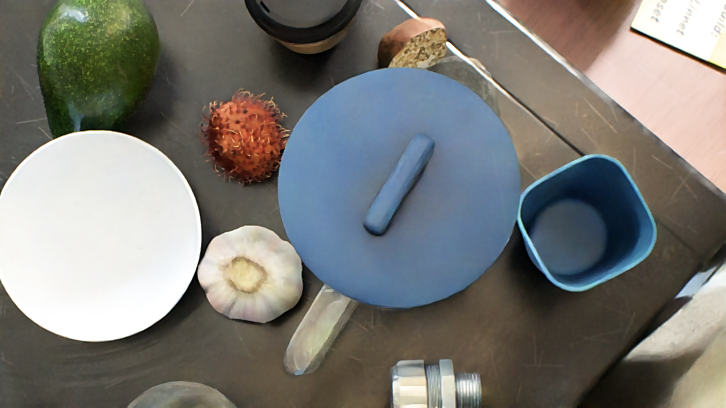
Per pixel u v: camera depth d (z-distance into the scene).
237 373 1.059
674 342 1.253
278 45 1.065
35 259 1.050
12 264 1.032
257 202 1.062
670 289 1.033
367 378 1.051
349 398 1.051
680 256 1.033
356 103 0.847
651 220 0.938
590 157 0.943
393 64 1.027
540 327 1.041
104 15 0.979
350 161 0.846
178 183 1.020
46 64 0.996
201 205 1.066
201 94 1.069
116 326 1.030
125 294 1.052
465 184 0.840
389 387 1.049
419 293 0.841
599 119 1.042
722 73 1.290
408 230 0.842
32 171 1.029
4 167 1.080
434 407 1.017
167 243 1.048
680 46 1.288
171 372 1.064
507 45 1.049
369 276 0.843
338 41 1.034
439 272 0.840
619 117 1.041
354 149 0.846
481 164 0.840
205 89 1.068
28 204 1.043
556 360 1.039
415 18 1.020
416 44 1.021
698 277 1.441
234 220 1.063
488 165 0.839
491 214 0.838
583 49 1.301
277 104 1.063
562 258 1.038
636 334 1.035
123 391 1.066
